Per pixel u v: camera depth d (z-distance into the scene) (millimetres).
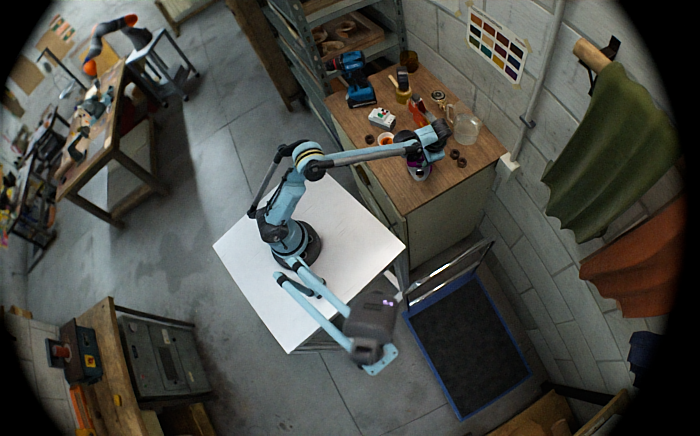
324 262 994
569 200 548
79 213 3028
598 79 337
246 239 1096
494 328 1466
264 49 2070
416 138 737
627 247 408
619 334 658
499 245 1456
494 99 903
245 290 1018
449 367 1447
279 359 1840
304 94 2493
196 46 3761
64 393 1078
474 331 1491
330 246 1011
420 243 1395
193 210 2490
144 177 2342
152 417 1119
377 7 1264
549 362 1321
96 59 3931
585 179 460
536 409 1177
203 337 2014
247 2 1691
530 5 507
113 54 4072
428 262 1875
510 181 1078
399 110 1158
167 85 3001
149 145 2676
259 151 2558
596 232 460
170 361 1595
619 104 316
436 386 1559
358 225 1017
